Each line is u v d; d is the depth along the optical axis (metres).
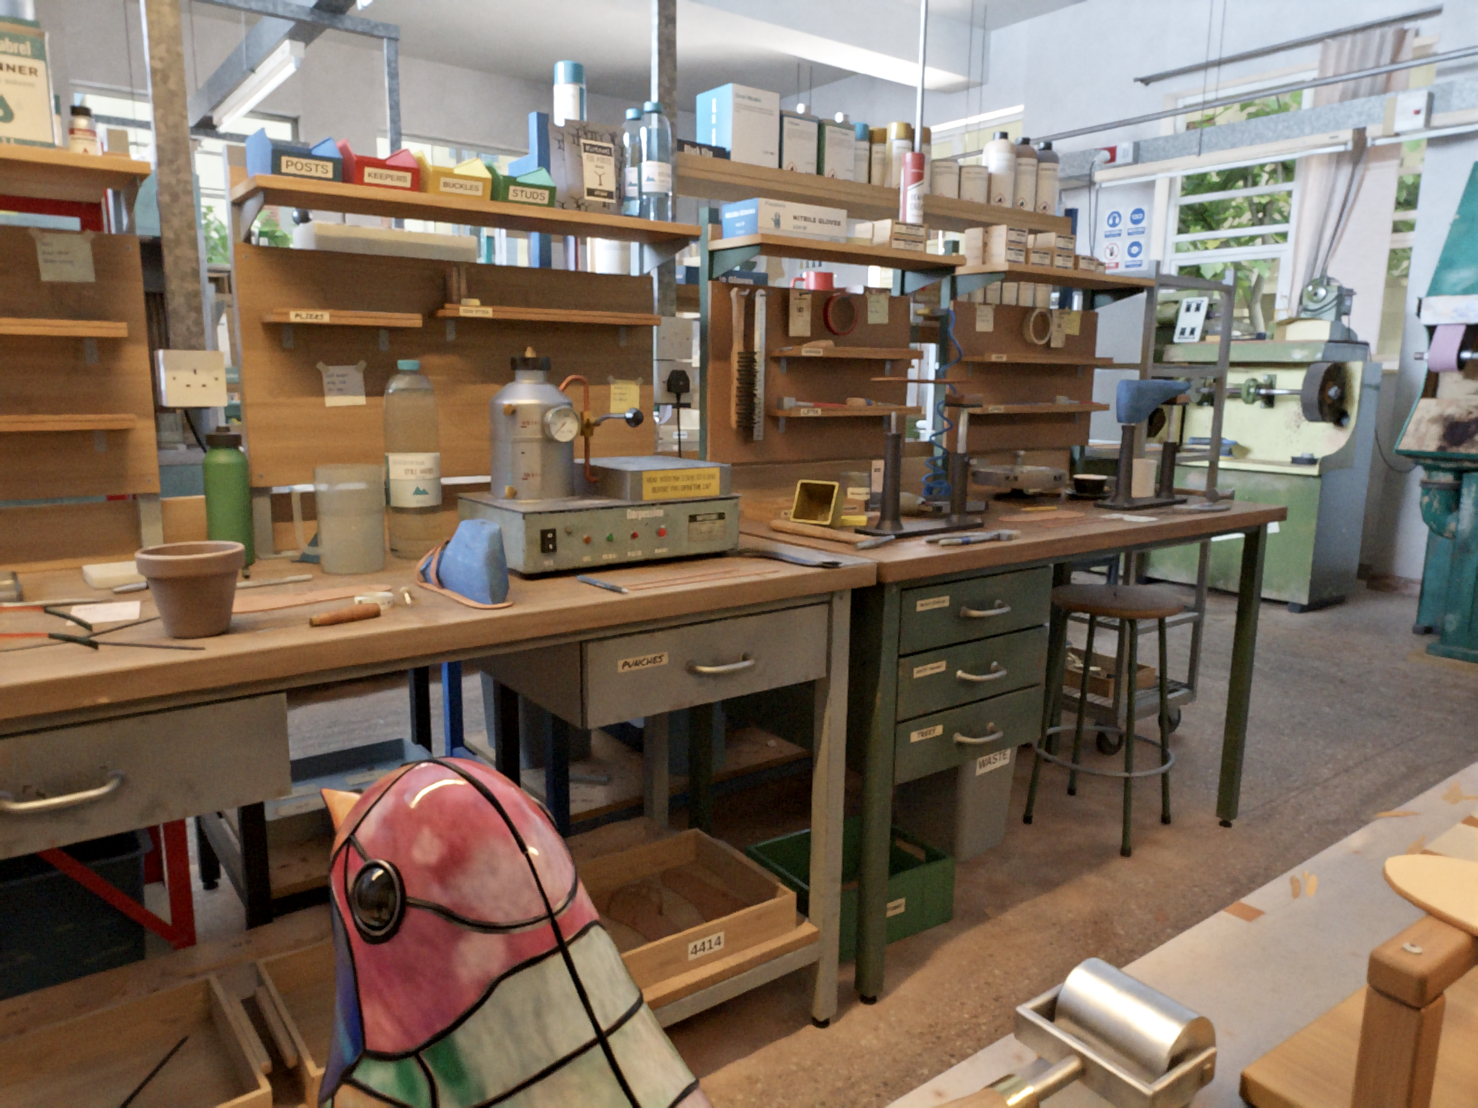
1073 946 2.129
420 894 0.159
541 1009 0.157
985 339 2.677
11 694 1.002
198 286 1.625
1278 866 2.492
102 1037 1.444
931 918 2.182
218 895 2.289
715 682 1.577
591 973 0.164
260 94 4.657
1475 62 5.219
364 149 8.605
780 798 2.854
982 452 2.860
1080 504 2.536
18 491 1.473
